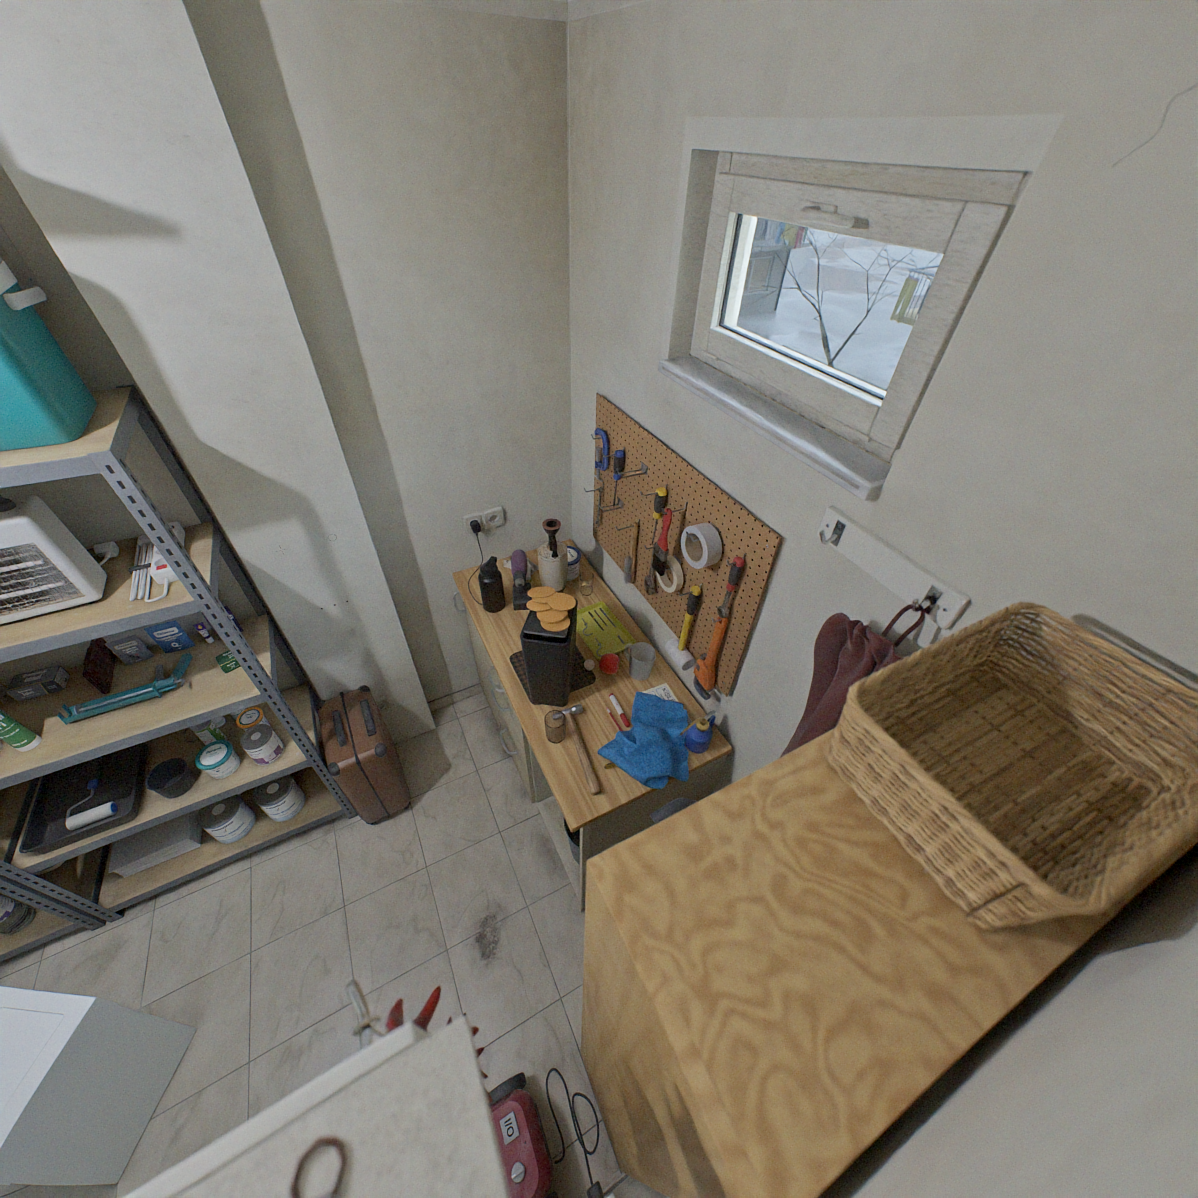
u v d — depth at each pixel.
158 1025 1.623
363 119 1.263
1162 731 0.596
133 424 1.273
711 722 1.638
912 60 0.696
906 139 0.725
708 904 0.520
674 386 1.370
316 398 1.475
